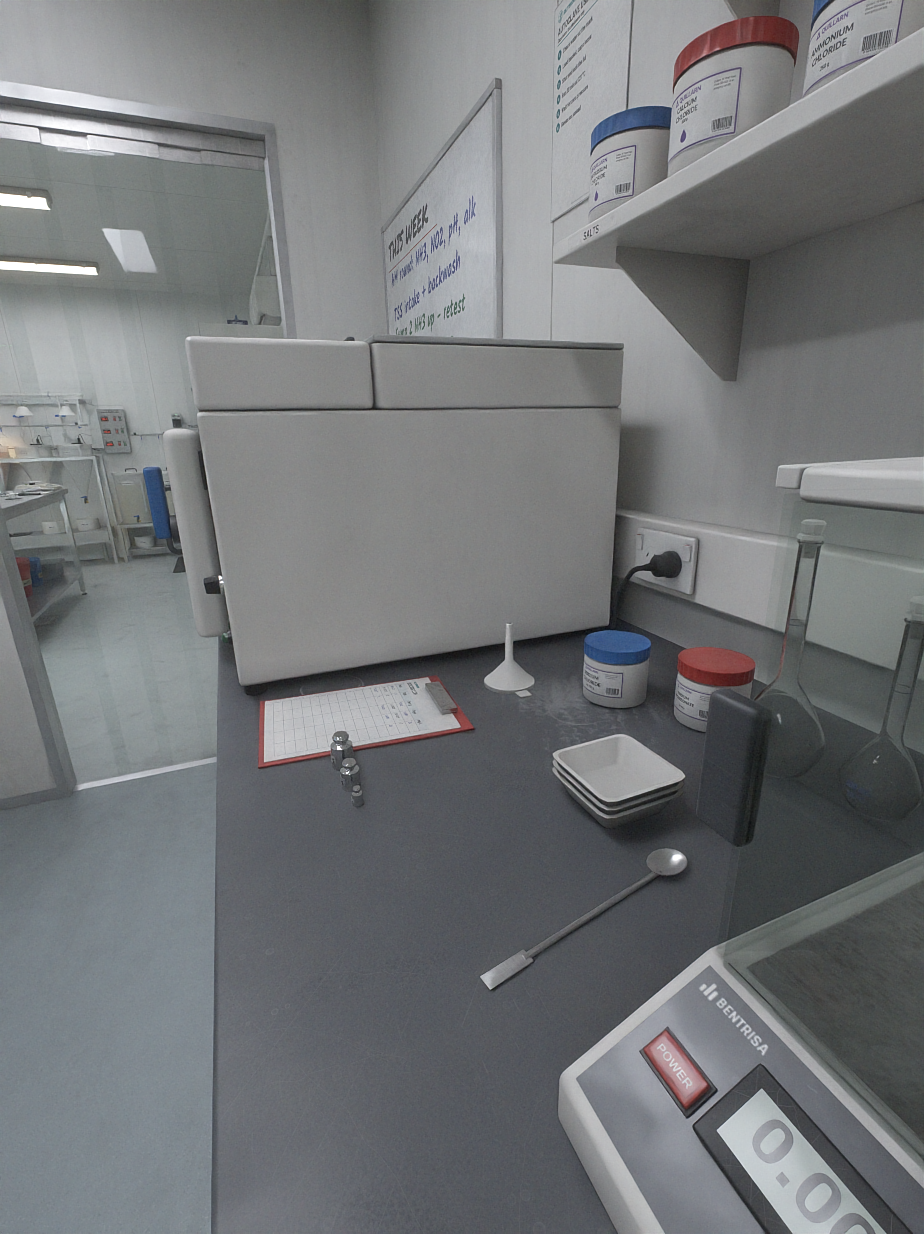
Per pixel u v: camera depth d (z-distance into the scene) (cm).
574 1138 25.6
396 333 192.3
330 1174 25.8
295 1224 24.2
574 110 93.0
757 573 67.0
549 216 104.0
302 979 35.1
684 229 56.8
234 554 68.1
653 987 34.0
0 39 149.8
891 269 54.1
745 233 58.4
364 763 58.2
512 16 106.0
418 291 167.6
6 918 155.9
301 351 64.7
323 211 187.2
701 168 46.2
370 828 48.5
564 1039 31.3
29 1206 96.7
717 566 72.4
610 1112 24.3
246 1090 29.2
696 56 46.5
